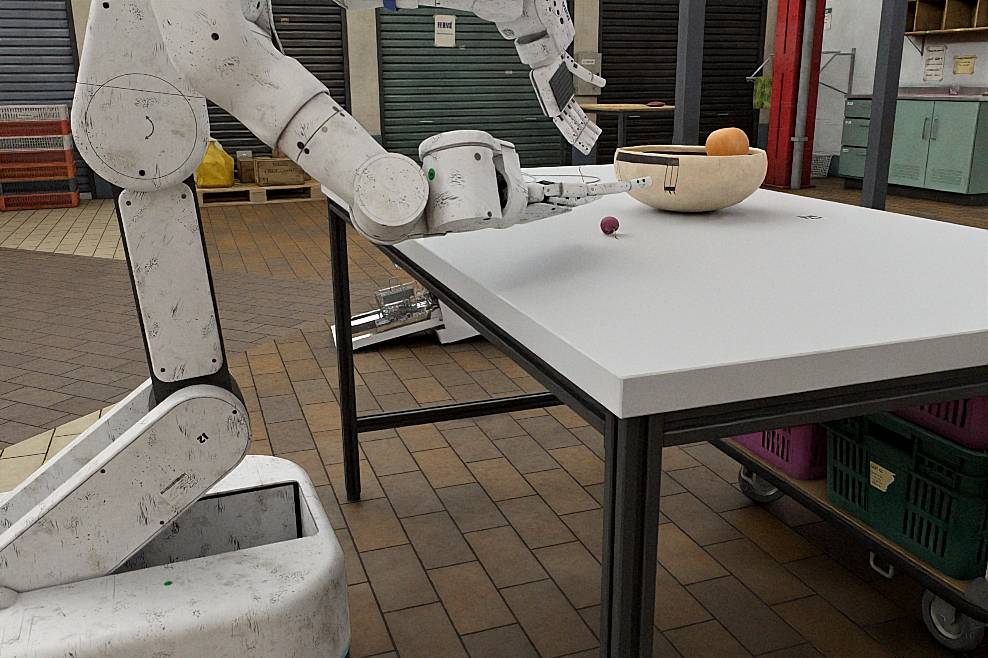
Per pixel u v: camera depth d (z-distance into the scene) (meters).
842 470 1.737
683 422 0.700
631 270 1.007
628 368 0.667
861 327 0.770
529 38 1.453
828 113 9.266
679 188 1.339
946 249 1.112
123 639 1.065
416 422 2.212
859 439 1.665
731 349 0.712
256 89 0.872
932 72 7.944
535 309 0.841
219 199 7.807
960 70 7.660
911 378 0.760
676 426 0.699
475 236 1.235
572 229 1.285
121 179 1.064
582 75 1.538
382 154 0.891
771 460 1.964
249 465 1.528
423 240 1.208
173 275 1.166
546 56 1.405
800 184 8.255
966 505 1.459
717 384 0.679
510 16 1.344
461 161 0.906
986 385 0.793
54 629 1.074
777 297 0.878
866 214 1.399
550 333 0.772
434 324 3.466
